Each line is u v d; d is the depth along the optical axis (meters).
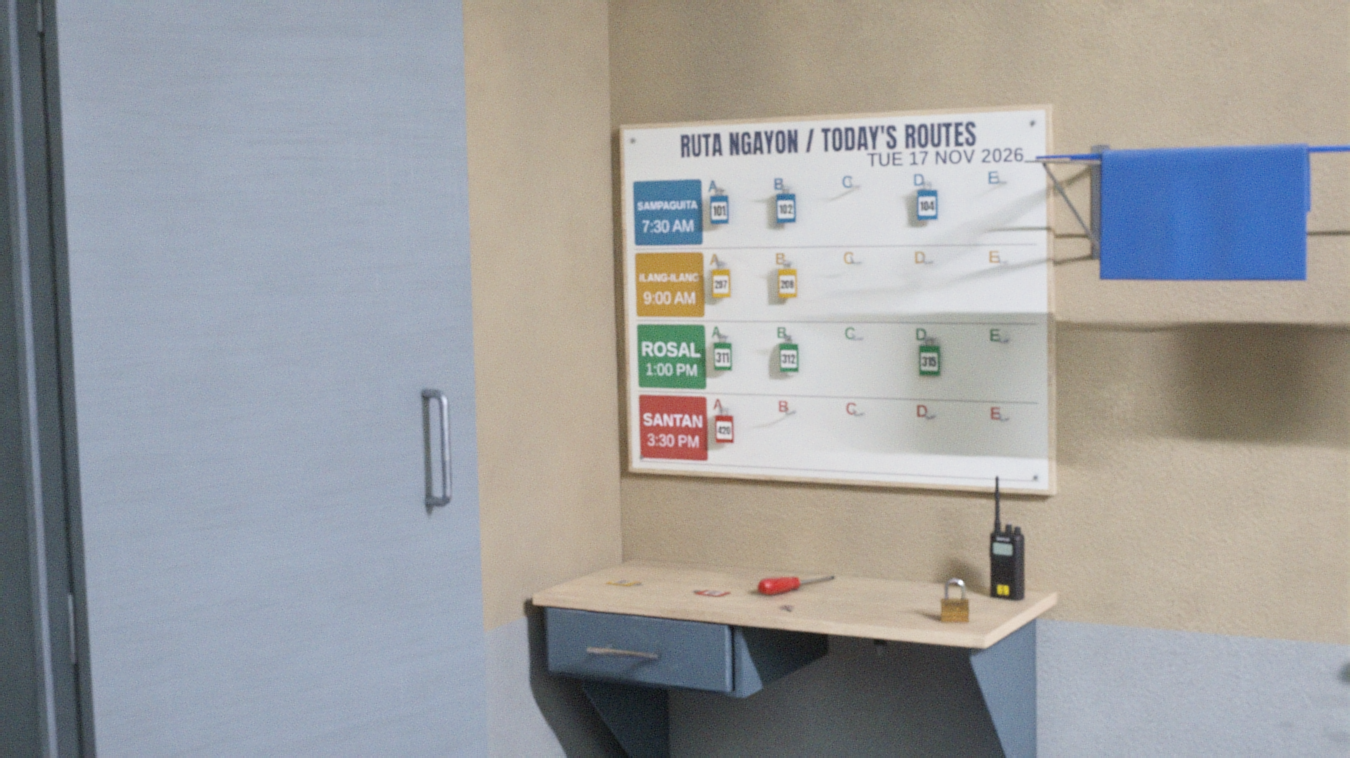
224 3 2.476
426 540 2.761
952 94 3.210
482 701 2.853
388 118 2.677
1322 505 2.966
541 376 3.365
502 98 3.237
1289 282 2.960
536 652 3.371
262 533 2.557
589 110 3.484
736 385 3.447
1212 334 3.028
